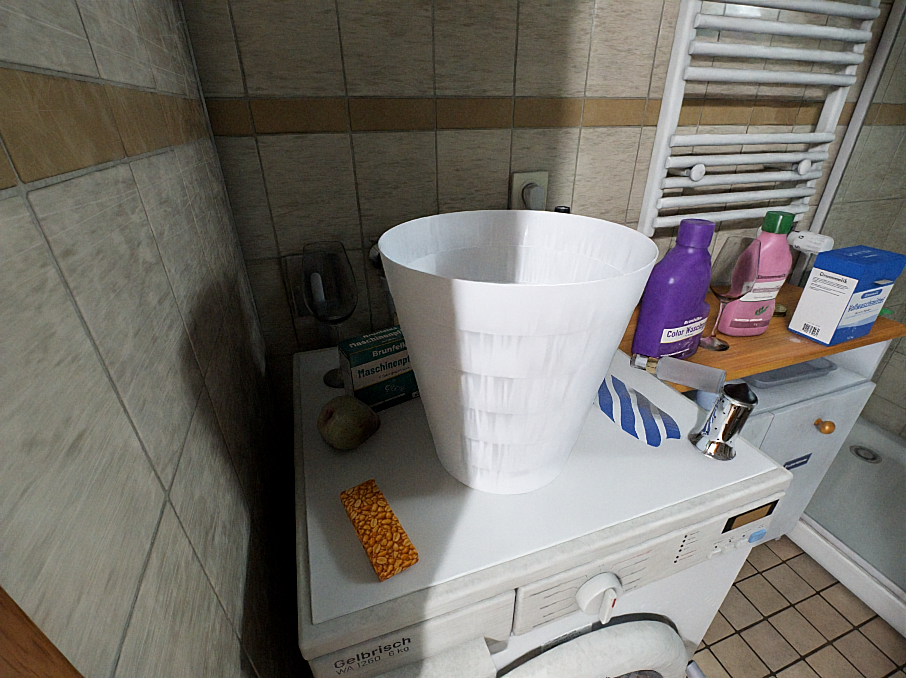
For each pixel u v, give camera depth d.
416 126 0.741
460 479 0.509
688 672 0.609
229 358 0.536
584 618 0.519
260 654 0.438
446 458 0.507
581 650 0.509
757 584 1.245
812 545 1.310
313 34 0.635
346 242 0.794
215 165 0.650
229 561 0.394
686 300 0.769
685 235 0.749
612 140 0.872
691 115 0.904
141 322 0.294
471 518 0.467
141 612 0.228
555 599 0.458
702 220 0.760
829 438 1.105
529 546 0.436
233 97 0.640
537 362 0.363
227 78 0.626
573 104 0.812
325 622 0.374
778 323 0.995
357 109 0.700
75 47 0.259
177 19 0.550
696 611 0.640
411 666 0.420
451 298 0.340
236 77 0.629
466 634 0.431
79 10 0.273
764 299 0.896
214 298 0.510
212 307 0.494
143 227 0.325
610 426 0.601
